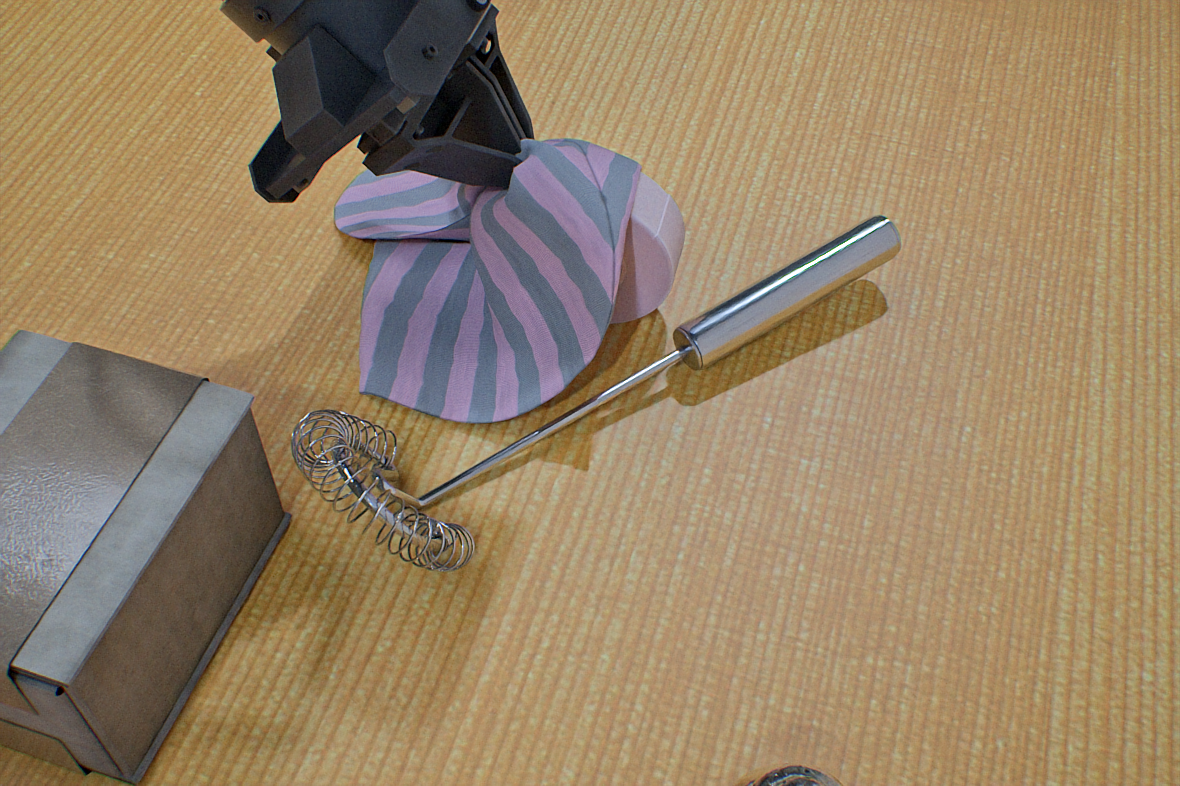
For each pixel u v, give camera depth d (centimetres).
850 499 47.2
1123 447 48.8
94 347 41.9
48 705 35.9
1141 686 42.5
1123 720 41.7
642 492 47.3
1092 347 51.9
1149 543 46.0
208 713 41.7
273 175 46.1
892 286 54.0
